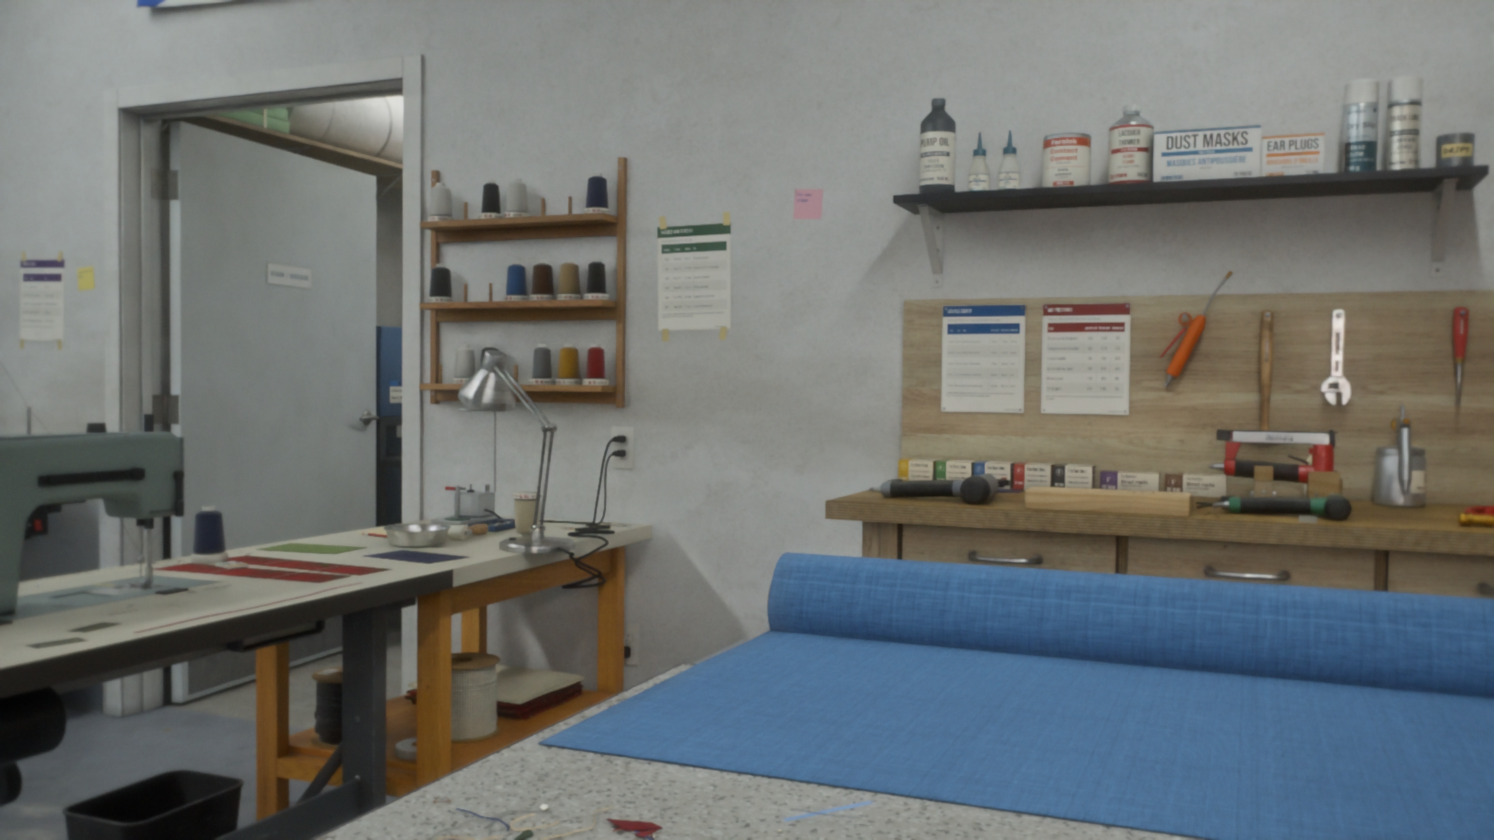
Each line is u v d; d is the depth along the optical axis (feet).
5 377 13.983
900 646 3.742
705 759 2.565
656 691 3.131
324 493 16.231
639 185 10.827
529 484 11.338
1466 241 8.409
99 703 13.523
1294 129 8.803
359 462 16.955
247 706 13.886
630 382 10.909
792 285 10.300
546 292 10.947
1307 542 7.043
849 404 10.134
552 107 11.146
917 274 9.887
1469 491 8.384
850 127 10.072
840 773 2.482
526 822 2.198
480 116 11.445
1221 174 8.551
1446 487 8.437
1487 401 8.331
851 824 2.207
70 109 13.484
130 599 6.740
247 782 11.256
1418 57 8.493
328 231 16.201
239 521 14.691
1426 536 6.811
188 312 13.830
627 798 2.332
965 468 9.420
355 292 16.790
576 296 10.847
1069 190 8.777
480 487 11.546
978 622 3.679
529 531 9.549
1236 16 8.931
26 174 13.772
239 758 11.969
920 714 2.939
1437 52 8.448
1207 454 9.022
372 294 17.165
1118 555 7.693
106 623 6.062
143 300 13.453
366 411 17.054
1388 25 8.558
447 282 11.399
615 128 10.905
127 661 5.686
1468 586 6.905
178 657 7.041
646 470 10.870
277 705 8.793
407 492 11.818
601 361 10.787
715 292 10.566
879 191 9.991
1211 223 9.031
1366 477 8.624
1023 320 9.498
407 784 8.359
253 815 10.402
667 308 10.745
